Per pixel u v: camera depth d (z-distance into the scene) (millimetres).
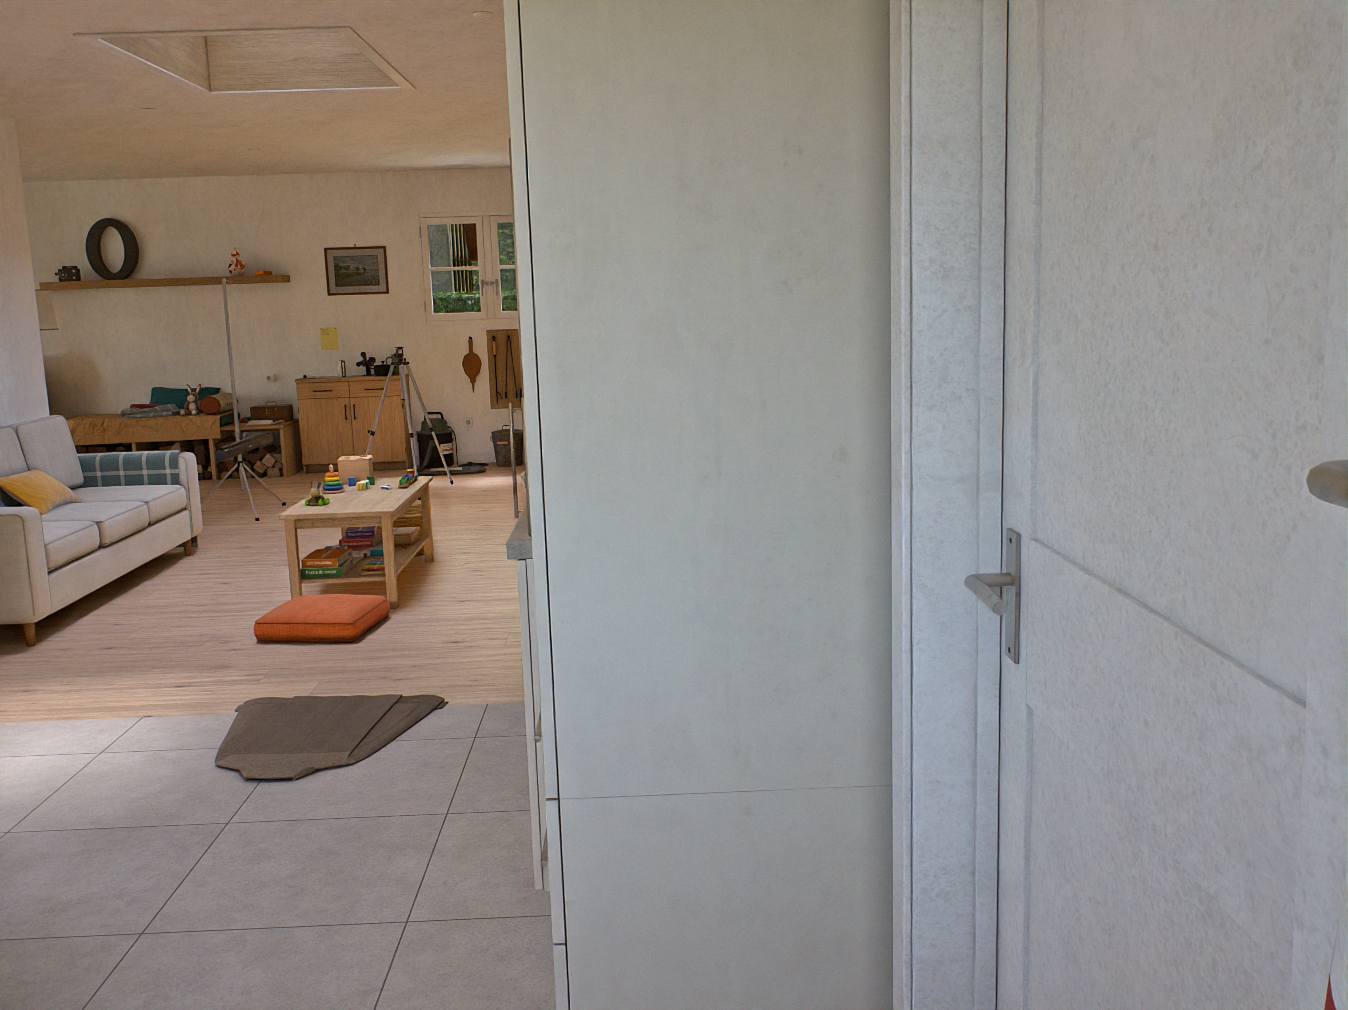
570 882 1719
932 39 1452
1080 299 1263
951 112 1467
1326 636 587
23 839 3345
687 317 1596
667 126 1556
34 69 5651
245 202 10443
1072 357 1292
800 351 1607
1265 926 908
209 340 10622
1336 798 584
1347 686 571
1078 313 1270
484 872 3064
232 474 10329
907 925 1643
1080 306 1264
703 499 1636
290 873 3093
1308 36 821
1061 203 1309
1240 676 932
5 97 6346
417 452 10834
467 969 2621
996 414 1516
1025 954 1525
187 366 10653
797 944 1744
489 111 7342
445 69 5975
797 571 1656
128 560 6192
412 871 3082
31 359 7145
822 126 1562
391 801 3520
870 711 1691
